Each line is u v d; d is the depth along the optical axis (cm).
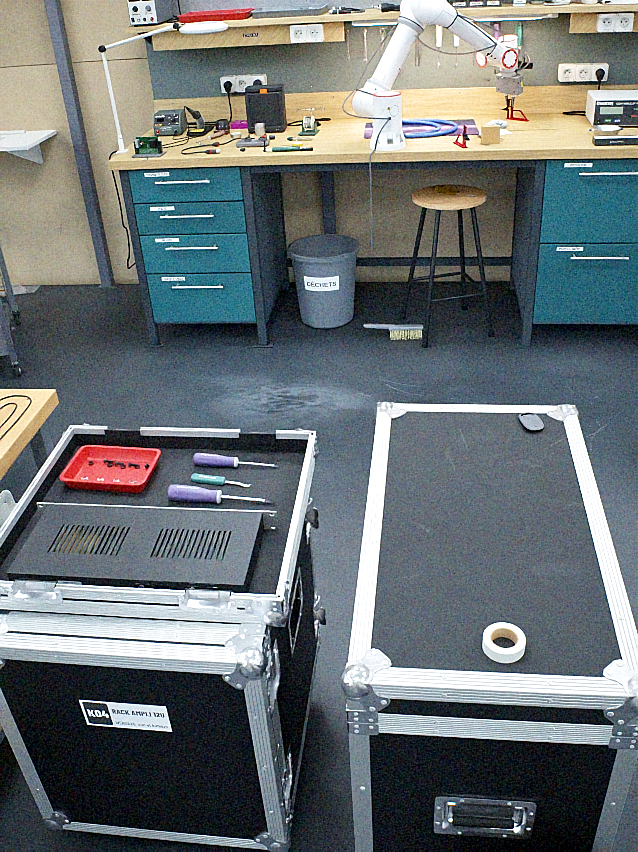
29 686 138.2
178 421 324.7
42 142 418.1
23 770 152.8
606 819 124.2
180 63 379.9
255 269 357.8
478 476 153.7
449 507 146.1
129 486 164.0
